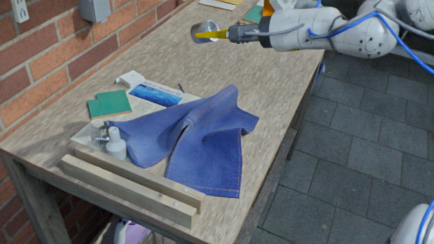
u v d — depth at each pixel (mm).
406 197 1898
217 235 680
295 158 2059
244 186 773
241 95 1025
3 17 727
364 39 544
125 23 1124
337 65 2881
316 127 2281
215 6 1465
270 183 1597
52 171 769
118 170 740
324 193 1880
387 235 1712
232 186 766
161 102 973
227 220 706
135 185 697
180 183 761
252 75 1108
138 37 1215
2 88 785
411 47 3224
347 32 558
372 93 2614
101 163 752
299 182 1925
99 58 1062
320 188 1904
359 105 2492
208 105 868
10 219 935
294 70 1146
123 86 1016
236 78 1089
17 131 851
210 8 1459
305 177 1955
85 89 993
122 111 922
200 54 1181
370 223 1759
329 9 596
